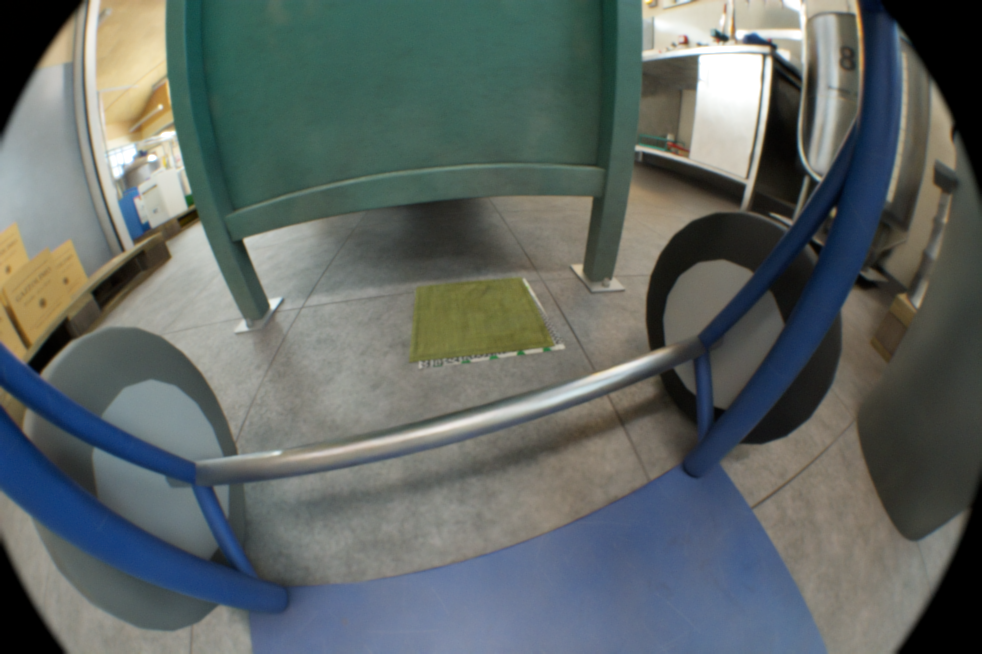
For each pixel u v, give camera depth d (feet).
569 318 1.249
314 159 1.013
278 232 2.673
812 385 0.373
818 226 0.258
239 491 0.560
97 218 2.177
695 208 3.150
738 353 0.559
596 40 0.799
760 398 0.419
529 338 1.138
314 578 0.494
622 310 1.289
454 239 2.003
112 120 7.395
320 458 0.403
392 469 0.745
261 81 0.721
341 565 0.531
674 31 4.541
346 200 1.065
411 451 0.439
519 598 0.469
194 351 1.155
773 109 2.289
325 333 1.225
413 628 0.416
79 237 1.800
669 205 3.085
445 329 1.198
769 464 0.622
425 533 0.611
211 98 0.678
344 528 0.606
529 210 2.549
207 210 0.901
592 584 0.475
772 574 0.359
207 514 0.344
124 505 0.198
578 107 1.012
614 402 0.894
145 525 0.225
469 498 0.682
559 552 0.542
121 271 2.382
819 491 0.483
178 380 0.448
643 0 4.780
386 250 1.918
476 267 1.645
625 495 0.634
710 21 3.232
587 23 0.746
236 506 0.523
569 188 1.156
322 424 0.855
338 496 0.673
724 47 2.238
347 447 0.418
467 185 1.107
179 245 3.516
